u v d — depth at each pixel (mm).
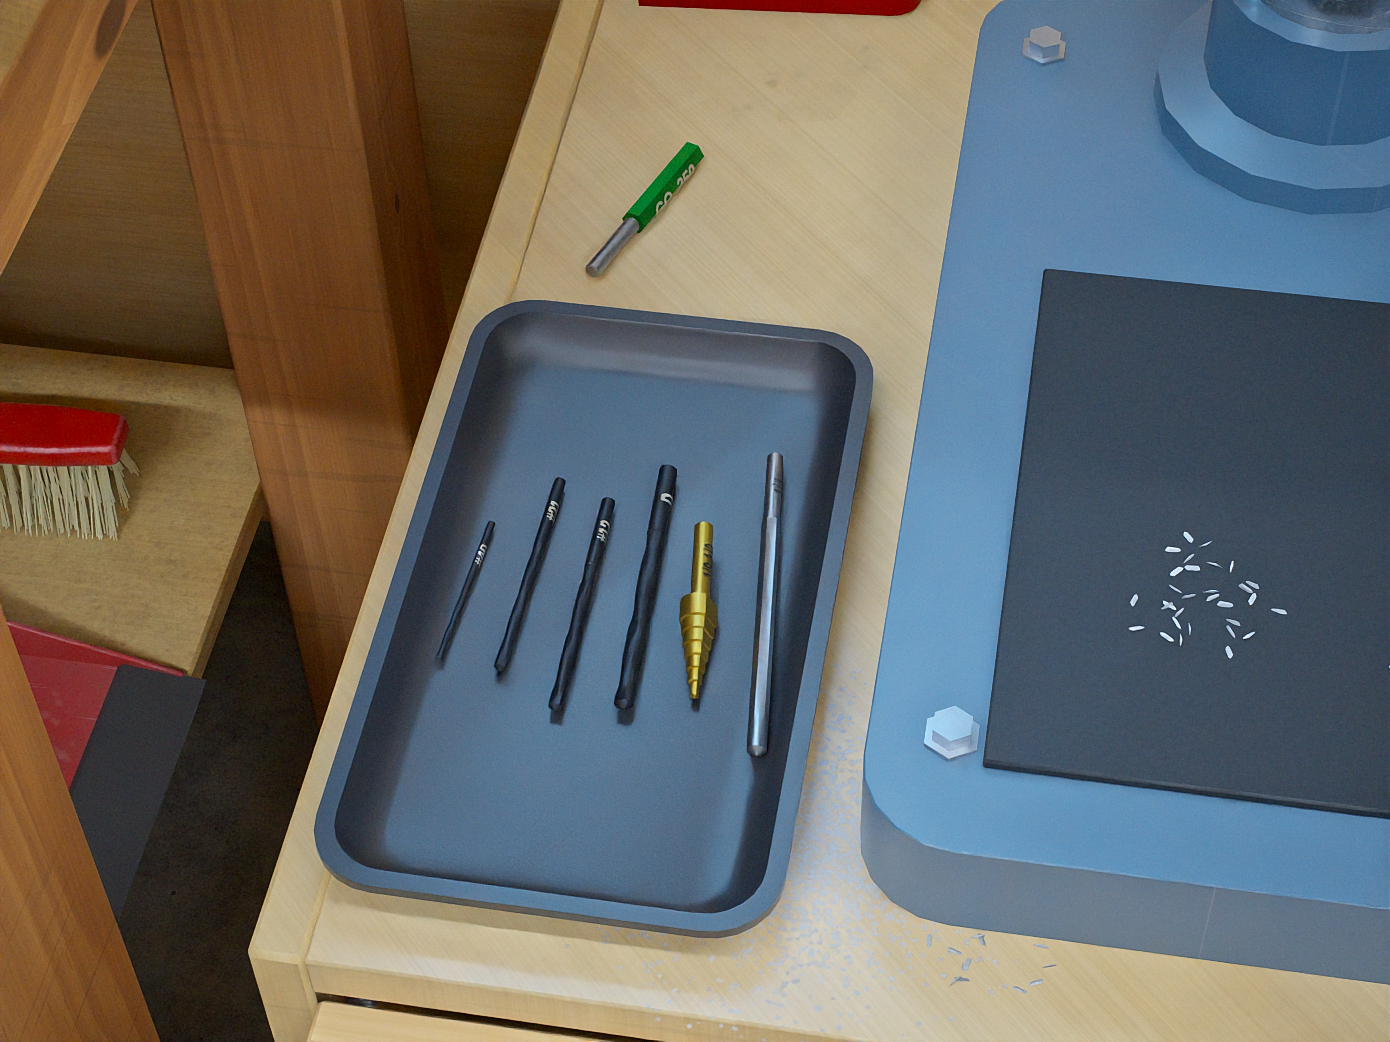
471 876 781
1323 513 813
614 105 1015
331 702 829
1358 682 770
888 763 759
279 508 1402
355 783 790
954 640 788
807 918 772
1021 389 856
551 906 755
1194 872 732
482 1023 775
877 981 757
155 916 1479
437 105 1394
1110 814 746
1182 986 754
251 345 1305
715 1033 756
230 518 1383
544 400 910
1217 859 735
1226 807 747
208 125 1194
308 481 1380
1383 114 897
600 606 849
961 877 748
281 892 782
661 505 866
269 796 1531
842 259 956
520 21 1340
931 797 751
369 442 1347
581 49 1038
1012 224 908
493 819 795
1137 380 852
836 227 967
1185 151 926
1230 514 814
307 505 1396
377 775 801
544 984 759
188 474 1404
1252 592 793
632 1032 764
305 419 1342
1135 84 956
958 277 891
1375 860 734
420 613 840
